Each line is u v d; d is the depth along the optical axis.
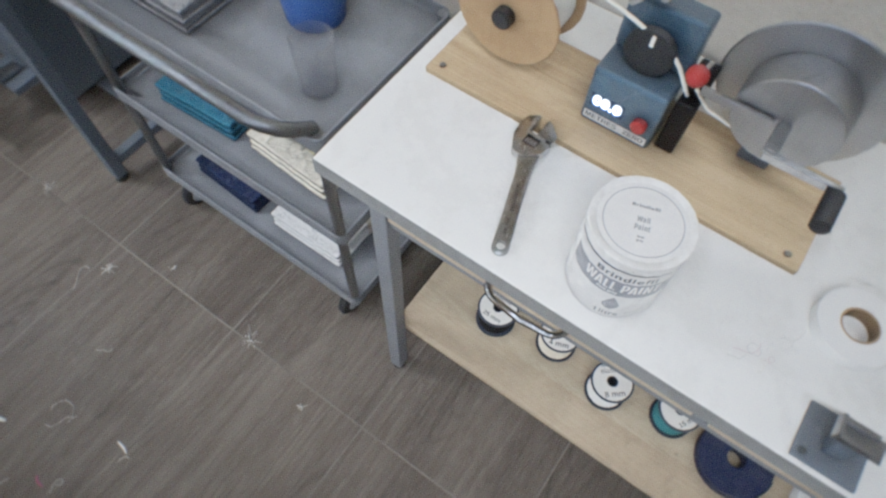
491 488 1.493
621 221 0.644
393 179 0.814
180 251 1.767
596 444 1.301
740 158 0.828
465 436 1.548
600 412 1.332
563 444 1.545
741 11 0.855
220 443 1.527
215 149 1.381
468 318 1.425
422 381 1.610
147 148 1.929
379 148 0.837
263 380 1.602
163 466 1.500
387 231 0.988
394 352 1.521
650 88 0.758
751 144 0.727
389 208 0.798
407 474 1.504
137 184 1.867
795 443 0.663
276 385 1.597
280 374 1.610
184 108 1.412
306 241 1.599
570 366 1.378
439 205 0.798
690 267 0.764
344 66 1.090
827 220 0.616
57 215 1.812
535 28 0.772
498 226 0.774
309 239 1.574
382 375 1.615
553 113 0.856
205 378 1.601
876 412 0.687
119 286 1.714
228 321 1.674
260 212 1.669
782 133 0.669
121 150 1.813
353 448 1.529
